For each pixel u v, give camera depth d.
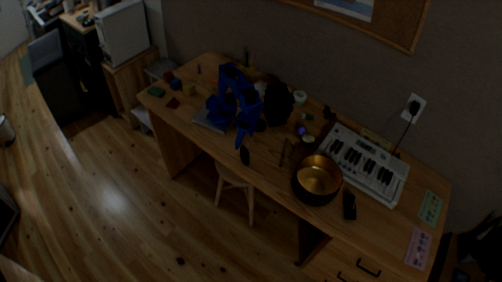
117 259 1.236
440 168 0.853
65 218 1.348
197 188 1.614
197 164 1.737
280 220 1.492
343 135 0.918
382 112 0.930
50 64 1.501
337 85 1.006
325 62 0.978
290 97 0.908
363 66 0.875
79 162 1.669
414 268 0.613
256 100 0.723
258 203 1.564
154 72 1.593
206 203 1.547
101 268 1.175
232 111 0.928
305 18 0.911
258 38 1.123
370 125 1.005
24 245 1.119
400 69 0.776
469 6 0.459
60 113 1.818
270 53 1.134
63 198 1.446
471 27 0.493
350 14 0.770
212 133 0.965
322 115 1.056
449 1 0.504
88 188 1.532
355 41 0.836
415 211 0.755
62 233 1.270
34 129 1.862
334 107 1.082
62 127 1.899
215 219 1.479
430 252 0.642
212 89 1.137
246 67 1.115
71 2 1.661
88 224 1.354
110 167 1.668
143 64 1.684
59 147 1.746
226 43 1.271
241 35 1.175
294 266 1.297
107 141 1.825
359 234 0.712
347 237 0.707
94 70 1.635
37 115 1.993
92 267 1.166
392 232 0.709
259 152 0.916
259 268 1.287
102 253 1.242
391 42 0.726
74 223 1.338
